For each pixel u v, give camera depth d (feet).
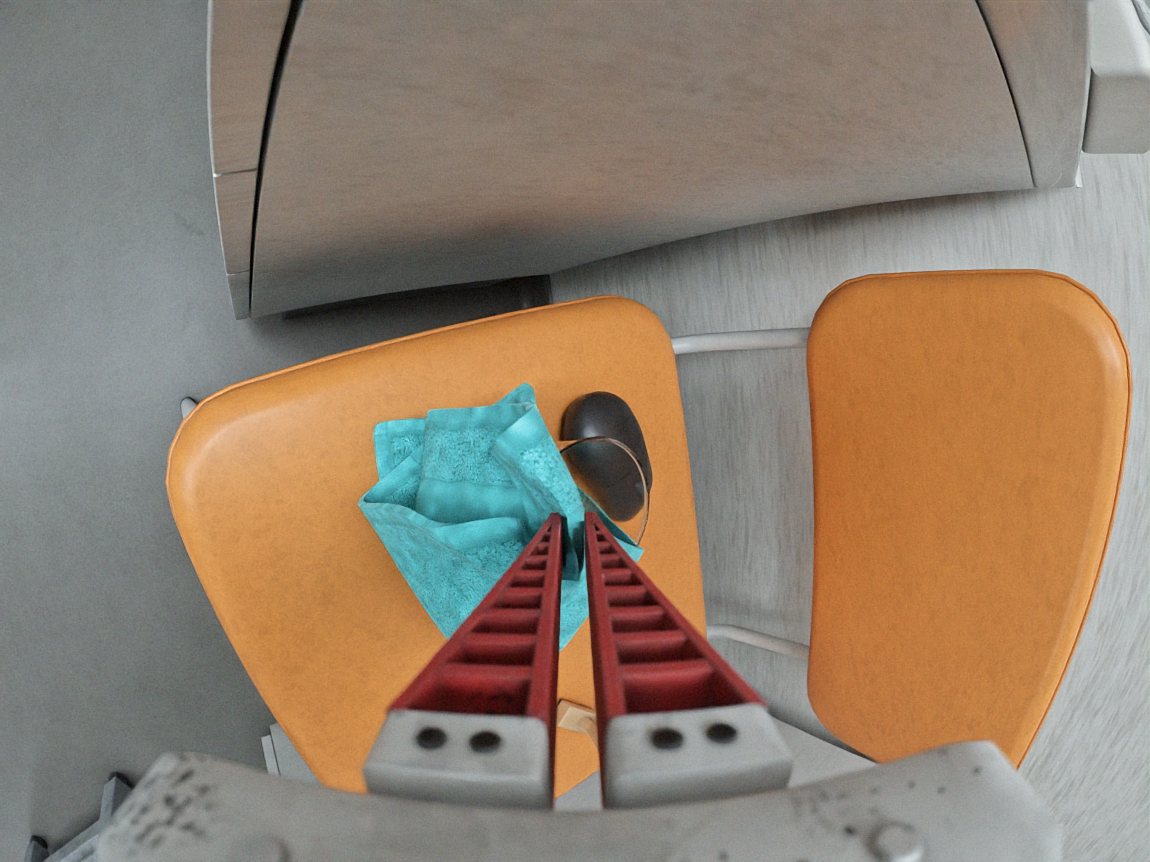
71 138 1.206
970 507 0.823
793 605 1.880
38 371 1.322
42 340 1.319
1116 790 0.695
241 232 0.678
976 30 0.255
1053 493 0.649
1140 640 0.731
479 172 0.696
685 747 0.184
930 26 0.273
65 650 1.404
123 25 1.178
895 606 1.044
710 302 1.868
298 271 1.112
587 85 0.446
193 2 1.379
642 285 2.130
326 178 0.562
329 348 2.209
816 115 0.546
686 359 2.046
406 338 1.067
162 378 1.730
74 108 1.166
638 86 0.459
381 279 1.605
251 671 0.847
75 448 1.477
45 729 1.247
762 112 0.545
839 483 1.139
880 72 0.391
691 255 1.874
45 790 1.150
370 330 2.323
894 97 0.453
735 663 2.227
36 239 1.213
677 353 1.574
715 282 1.822
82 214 1.349
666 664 0.255
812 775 1.517
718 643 2.295
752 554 2.007
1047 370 0.619
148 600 1.718
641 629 0.325
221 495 0.784
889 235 1.240
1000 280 0.677
